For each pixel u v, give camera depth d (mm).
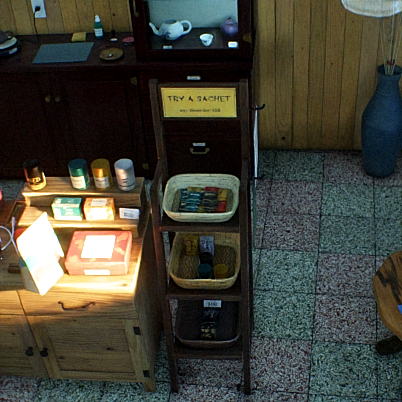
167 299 2723
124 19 3753
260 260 3613
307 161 4244
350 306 3368
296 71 3964
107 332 2703
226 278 2637
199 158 3940
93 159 3969
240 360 2831
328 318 3314
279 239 3729
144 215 2780
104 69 3540
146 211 2802
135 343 2731
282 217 3861
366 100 4075
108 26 3784
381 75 3696
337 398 2976
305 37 3814
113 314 2616
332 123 4197
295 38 3821
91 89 3649
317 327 3274
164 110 2468
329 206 3926
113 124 3800
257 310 3359
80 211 2645
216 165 3970
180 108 2460
